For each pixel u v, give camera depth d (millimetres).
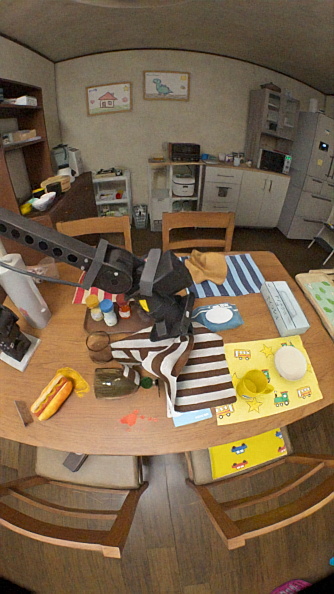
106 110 1687
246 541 367
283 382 486
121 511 277
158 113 1796
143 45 1067
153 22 625
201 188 2236
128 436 400
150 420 433
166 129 1953
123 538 164
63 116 1634
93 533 171
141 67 1335
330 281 801
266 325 643
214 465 470
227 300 732
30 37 439
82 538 142
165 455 829
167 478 727
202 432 407
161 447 381
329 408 899
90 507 557
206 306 663
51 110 1419
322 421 846
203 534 449
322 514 351
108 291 343
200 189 2283
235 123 1900
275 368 523
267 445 485
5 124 826
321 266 2048
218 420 427
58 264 894
